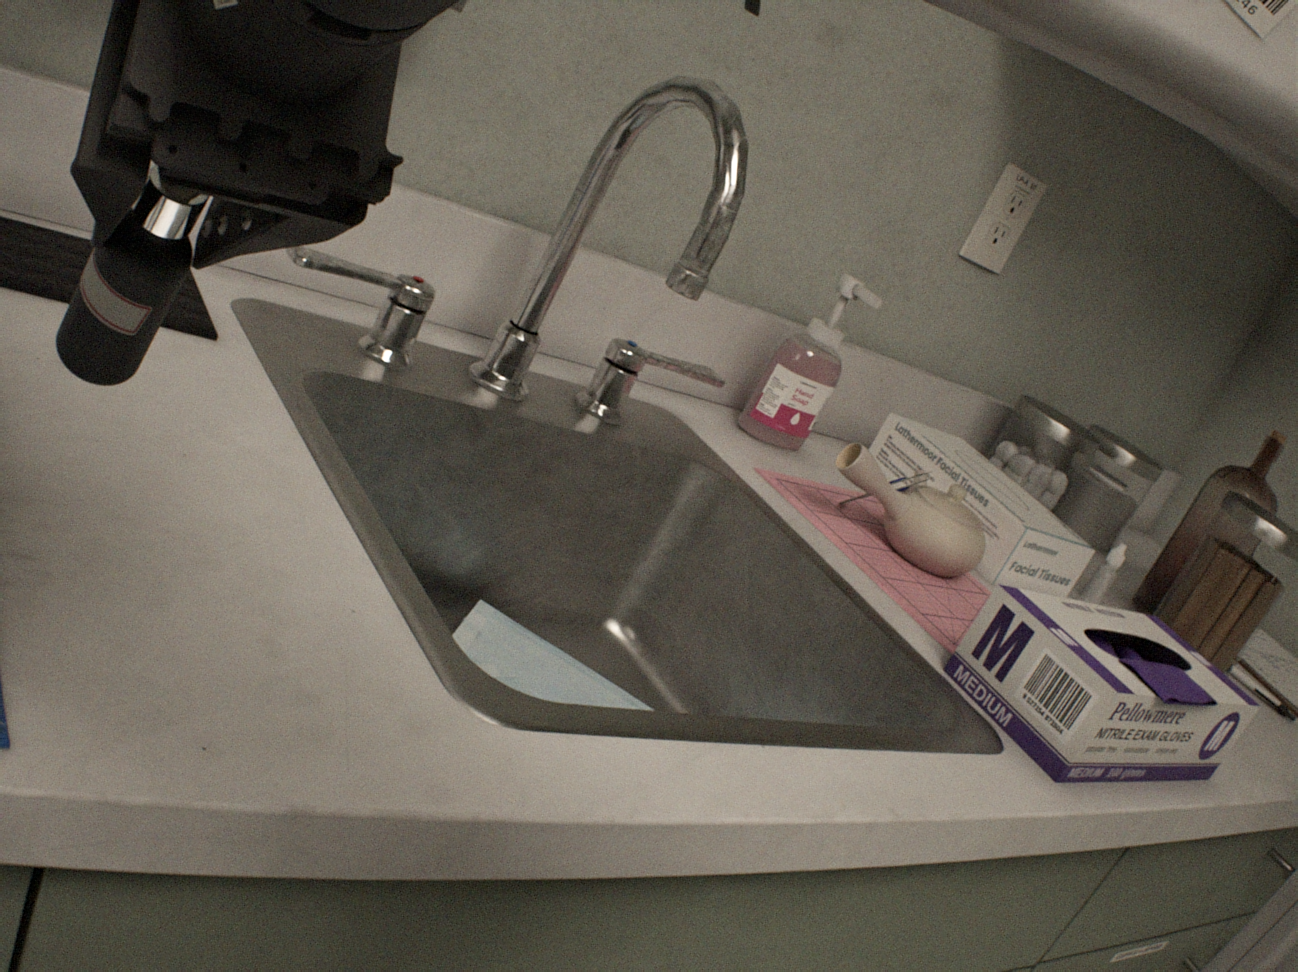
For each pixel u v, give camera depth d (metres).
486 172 1.056
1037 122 1.322
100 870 0.436
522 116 1.044
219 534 0.614
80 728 0.444
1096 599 1.290
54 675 0.462
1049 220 1.412
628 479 1.050
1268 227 1.634
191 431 0.695
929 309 1.393
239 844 0.461
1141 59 0.199
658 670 1.077
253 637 0.552
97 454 0.623
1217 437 1.768
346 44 0.290
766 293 1.271
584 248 1.122
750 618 1.021
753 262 1.242
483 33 0.987
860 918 0.781
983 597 1.118
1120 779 0.881
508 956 0.623
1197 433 1.795
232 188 0.334
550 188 1.094
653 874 0.598
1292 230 1.669
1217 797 0.952
